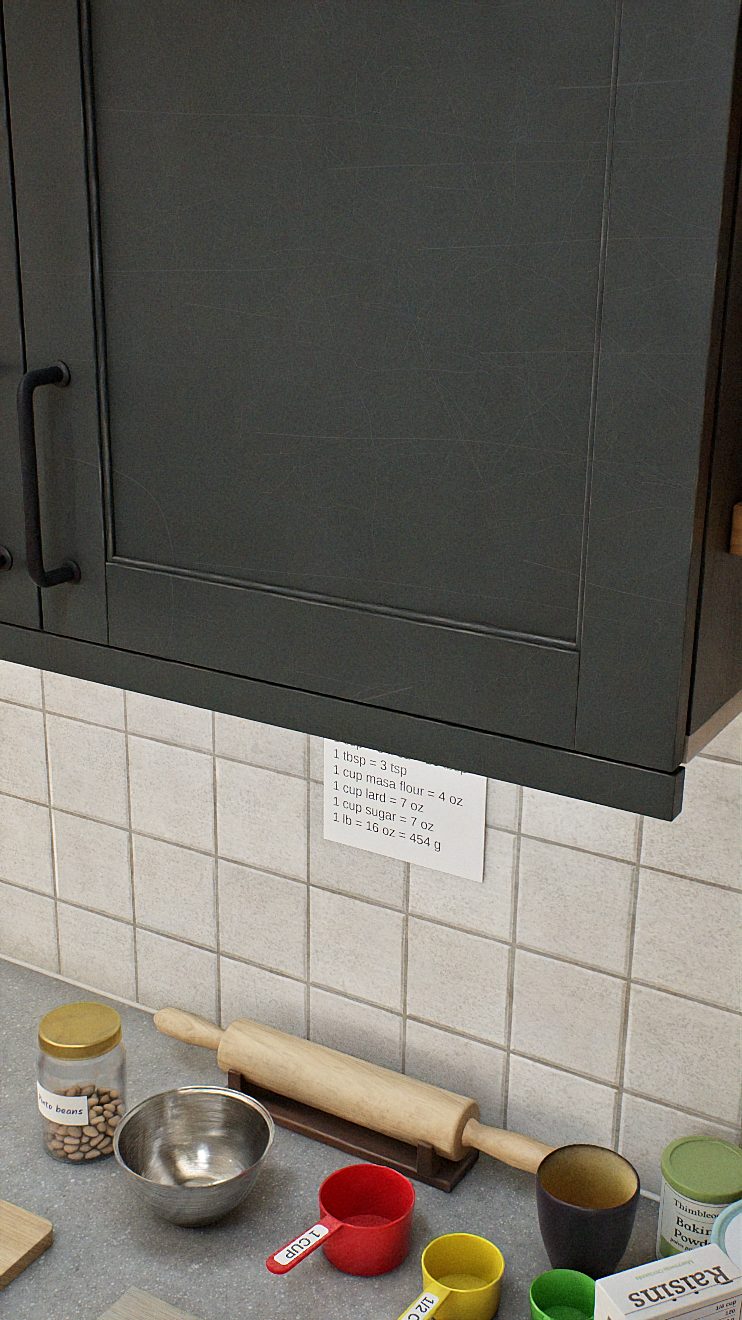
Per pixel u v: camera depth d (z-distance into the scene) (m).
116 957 1.638
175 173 0.943
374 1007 1.468
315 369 0.930
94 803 1.589
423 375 0.893
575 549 0.873
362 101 0.864
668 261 0.792
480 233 0.849
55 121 0.970
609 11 0.779
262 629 1.000
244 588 0.999
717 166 0.766
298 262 0.915
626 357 0.818
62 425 1.039
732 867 1.228
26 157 0.990
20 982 1.685
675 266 0.791
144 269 0.976
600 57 0.788
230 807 1.492
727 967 1.256
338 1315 1.218
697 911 1.256
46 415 1.044
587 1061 1.356
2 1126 1.442
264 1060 1.439
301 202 0.903
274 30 0.880
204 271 0.952
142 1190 1.275
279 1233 1.307
